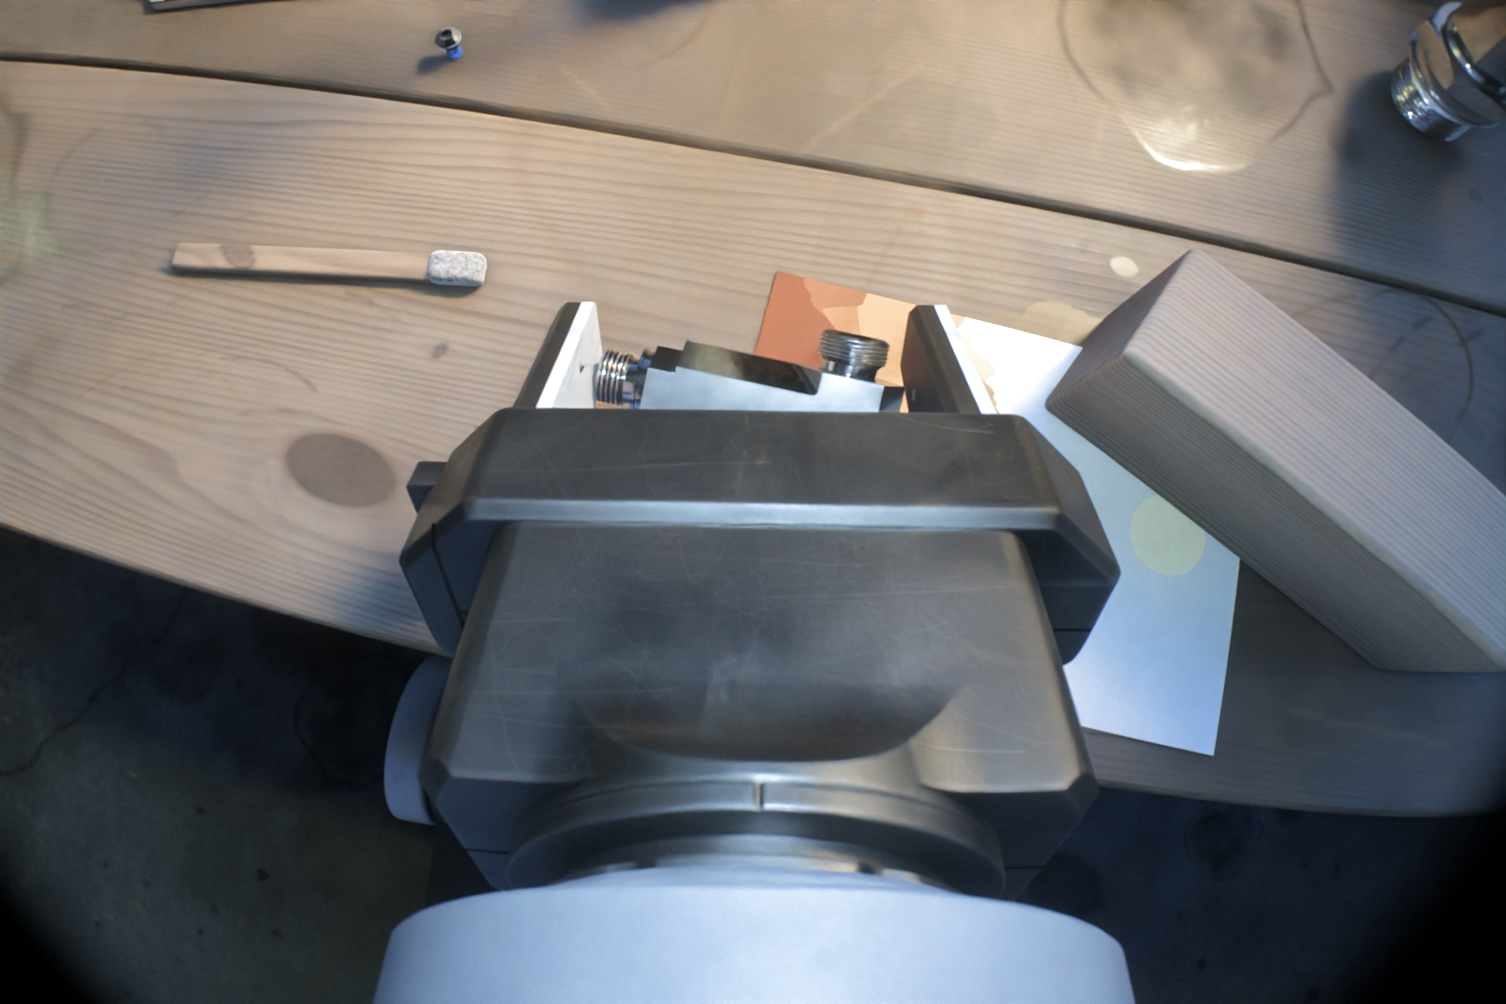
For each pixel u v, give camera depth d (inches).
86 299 10.99
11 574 42.46
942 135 11.68
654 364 7.36
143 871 37.85
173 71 12.33
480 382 10.59
